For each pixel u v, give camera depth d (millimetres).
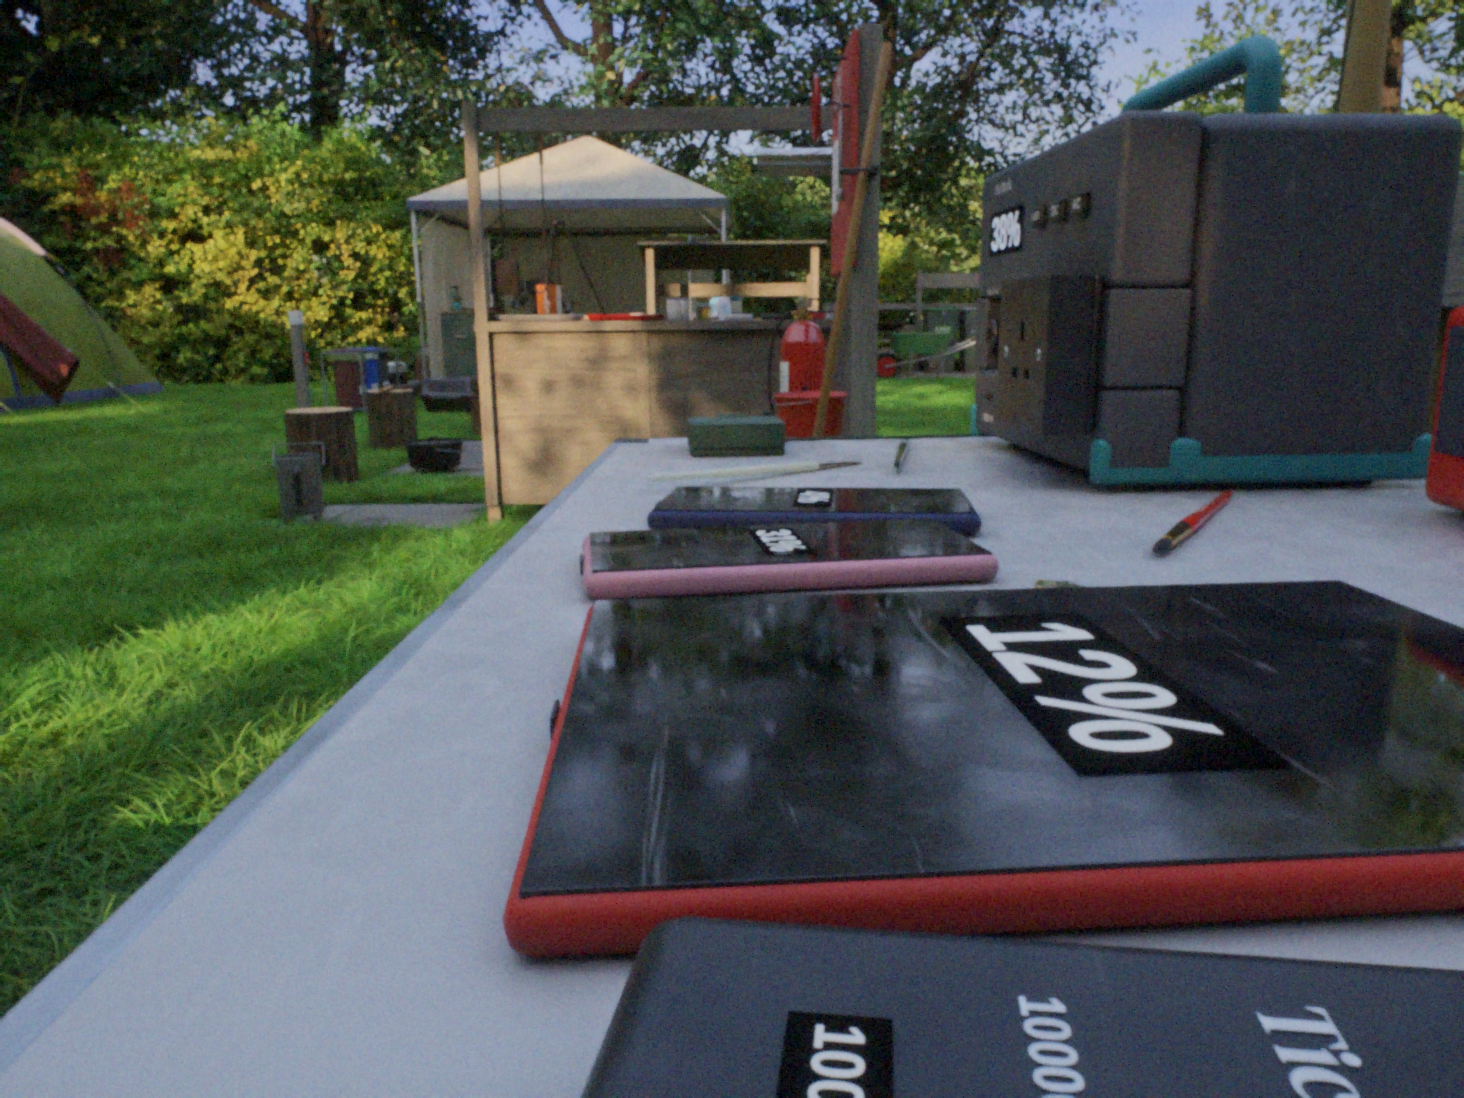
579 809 180
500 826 199
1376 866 163
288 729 1929
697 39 18462
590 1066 135
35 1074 134
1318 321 557
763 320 3886
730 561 367
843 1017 108
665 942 124
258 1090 131
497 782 218
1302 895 161
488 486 4010
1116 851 164
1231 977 116
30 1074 134
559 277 6024
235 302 13332
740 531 420
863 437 835
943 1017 110
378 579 3092
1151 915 160
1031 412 587
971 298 17803
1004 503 545
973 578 378
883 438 836
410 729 247
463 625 332
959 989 114
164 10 16590
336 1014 145
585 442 4006
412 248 13675
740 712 224
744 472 626
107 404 9869
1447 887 163
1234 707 225
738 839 169
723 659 259
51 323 10243
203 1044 140
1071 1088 99
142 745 1799
